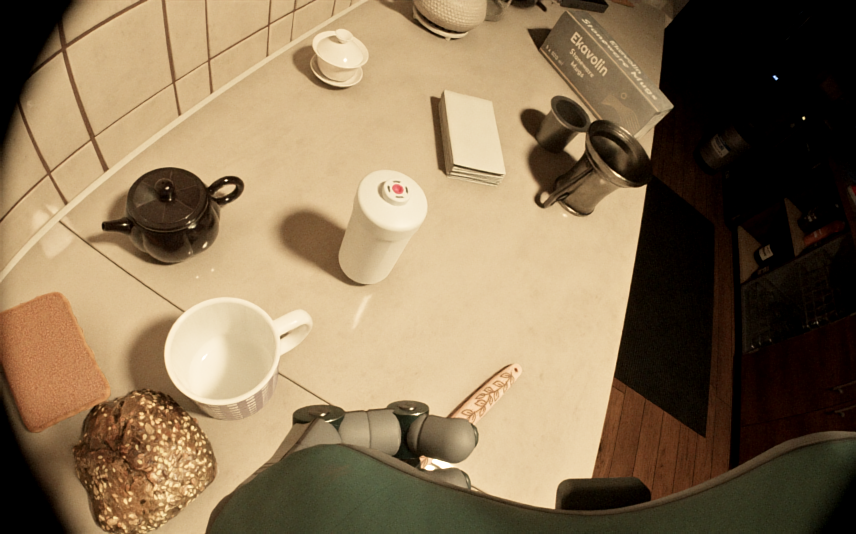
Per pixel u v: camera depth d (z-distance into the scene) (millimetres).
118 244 372
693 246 2326
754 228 2472
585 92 817
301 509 56
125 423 286
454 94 622
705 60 3797
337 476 60
